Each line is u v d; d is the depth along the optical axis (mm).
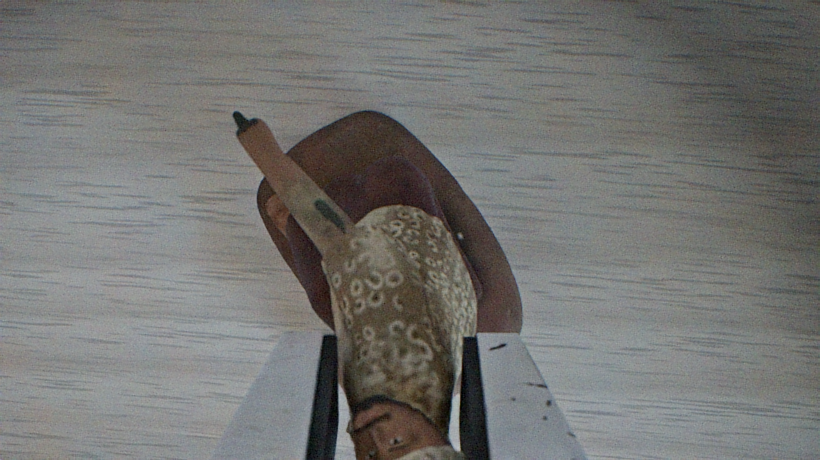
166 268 208
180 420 222
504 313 191
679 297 196
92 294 213
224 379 216
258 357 213
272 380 137
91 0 189
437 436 130
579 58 182
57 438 227
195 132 197
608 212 192
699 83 181
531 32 181
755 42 176
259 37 188
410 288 141
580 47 181
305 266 175
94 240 208
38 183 205
